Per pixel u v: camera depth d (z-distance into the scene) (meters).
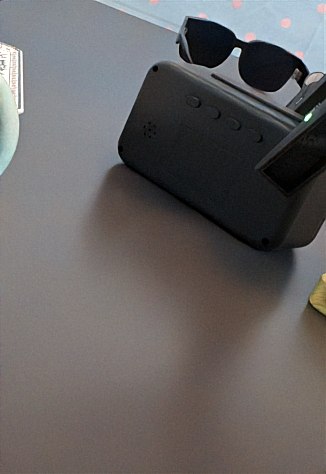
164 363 0.355
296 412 0.356
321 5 1.247
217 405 0.339
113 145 0.621
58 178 0.515
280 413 0.351
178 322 0.394
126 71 0.886
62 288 0.384
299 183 0.486
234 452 0.313
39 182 0.497
